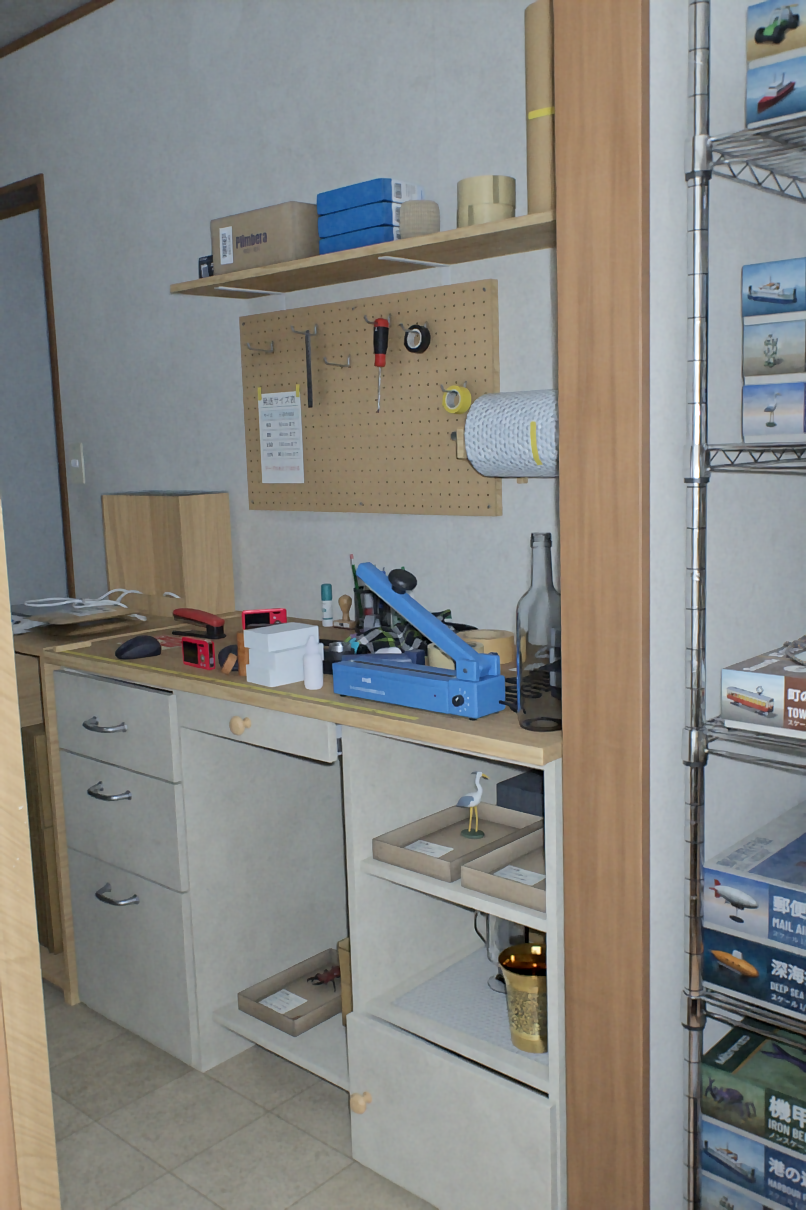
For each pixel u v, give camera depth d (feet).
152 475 9.978
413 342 7.509
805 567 5.662
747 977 4.766
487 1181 5.607
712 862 4.881
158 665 7.133
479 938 6.954
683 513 4.698
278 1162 6.407
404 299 7.611
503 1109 5.469
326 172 8.068
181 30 8.934
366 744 6.068
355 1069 6.185
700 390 4.466
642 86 4.168
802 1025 4.592
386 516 8.110
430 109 7.364
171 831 7.102
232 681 6.577
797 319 4.269
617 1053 4.807
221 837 7.311
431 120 7.370
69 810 7.936
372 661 6.109
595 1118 4.934
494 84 7.002
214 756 7.218
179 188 9.206
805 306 4.242
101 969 7.923
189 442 9.556
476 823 6.390
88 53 9.806
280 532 8.915
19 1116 3.066
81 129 10.023
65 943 8.228
